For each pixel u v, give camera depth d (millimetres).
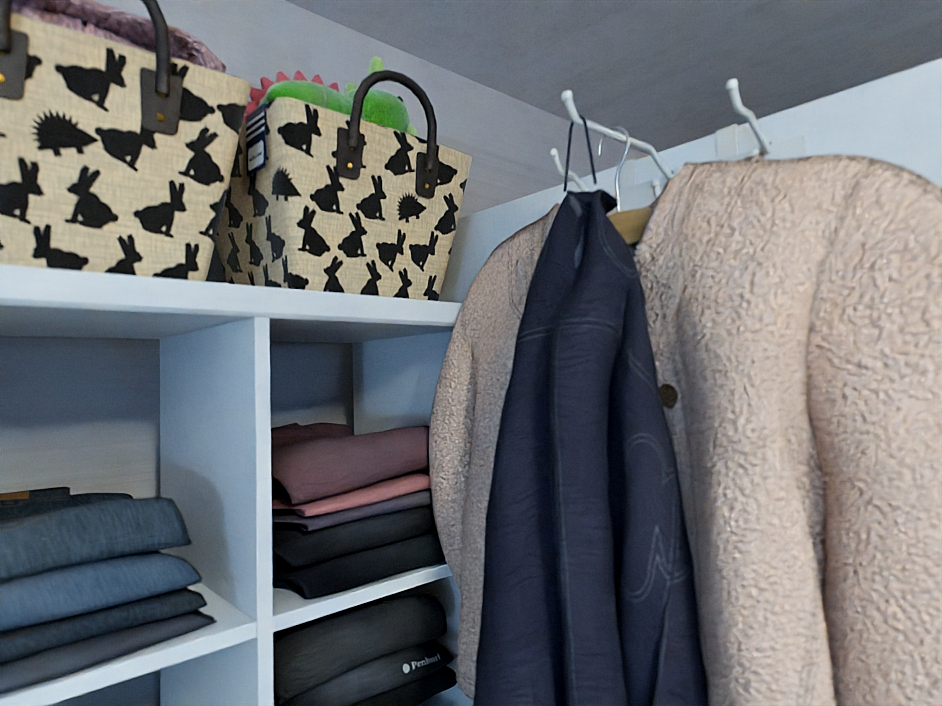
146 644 585
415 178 874
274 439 879
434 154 872
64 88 582
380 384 1105
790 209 514
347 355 1274
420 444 831
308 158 755
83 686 546
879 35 1413
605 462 570
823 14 1322
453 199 927
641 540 535
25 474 898
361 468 764
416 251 891
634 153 2072
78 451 944
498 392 722
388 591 768
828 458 501
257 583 655
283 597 724
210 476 766
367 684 763
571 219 650
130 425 994
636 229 661
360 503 741
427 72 1463
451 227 931
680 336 576
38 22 564
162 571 602
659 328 600
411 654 815
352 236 811
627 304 590
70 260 603
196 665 797
